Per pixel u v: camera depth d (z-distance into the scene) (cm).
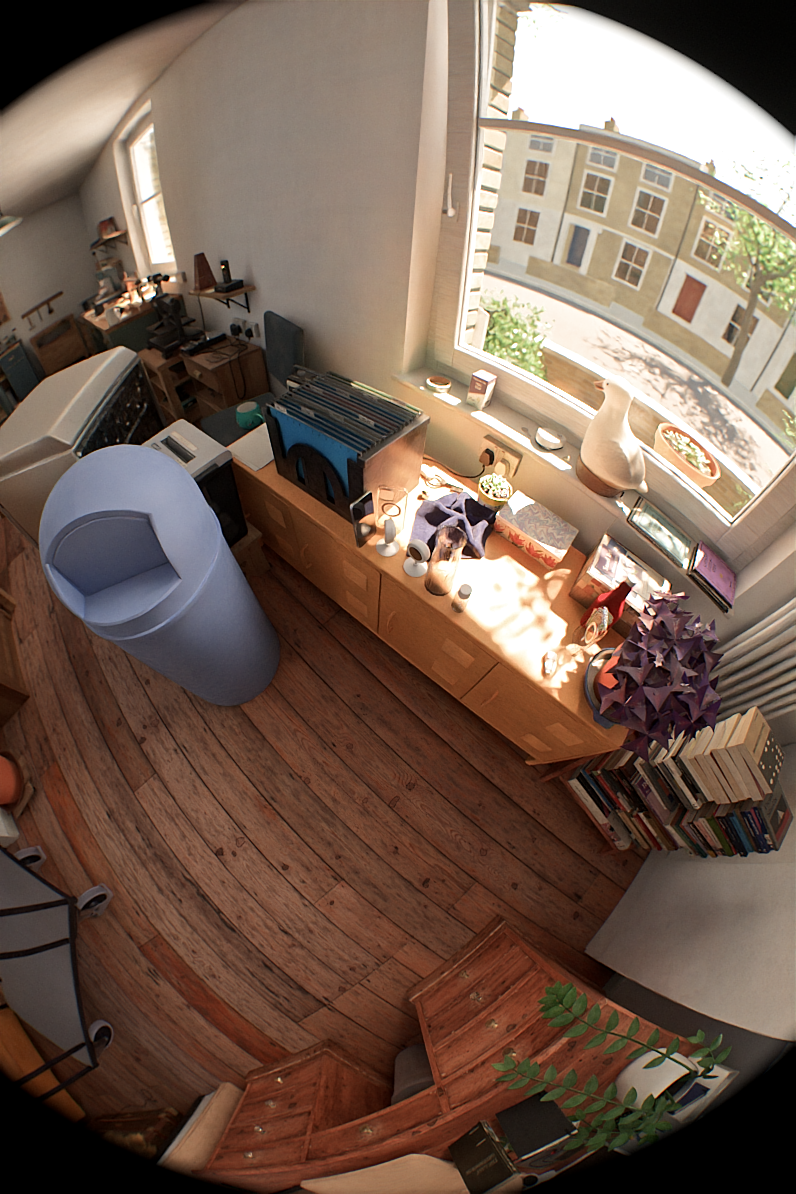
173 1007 63.2
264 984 78.2
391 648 151.3
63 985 39.7
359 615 138.0
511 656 86.1
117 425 114.6
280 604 159.6
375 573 102.6
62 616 150.1
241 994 73.9
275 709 136.3
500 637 88.5
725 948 32.9
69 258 223.0
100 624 64.5
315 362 146.3
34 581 160.0
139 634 70.8
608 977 73.7
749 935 29.1
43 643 141.3
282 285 121.2
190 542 70.2
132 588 68.9
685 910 59.5
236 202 92.8
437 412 119.6
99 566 63.1
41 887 62.4
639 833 85.9
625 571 84.8
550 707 85.3
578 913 93.8
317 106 40.8
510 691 95.0
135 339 178.4
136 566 68.8
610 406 72.6
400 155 50.8
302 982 80.5
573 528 98.6
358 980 82.6
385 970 85.4
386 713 137.6
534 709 92.2
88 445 96.8
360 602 126.8
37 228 144.9
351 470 85.7
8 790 86.8
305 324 131.6
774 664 62.0
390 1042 65.3
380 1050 62.6
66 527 51.4
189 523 69.4
